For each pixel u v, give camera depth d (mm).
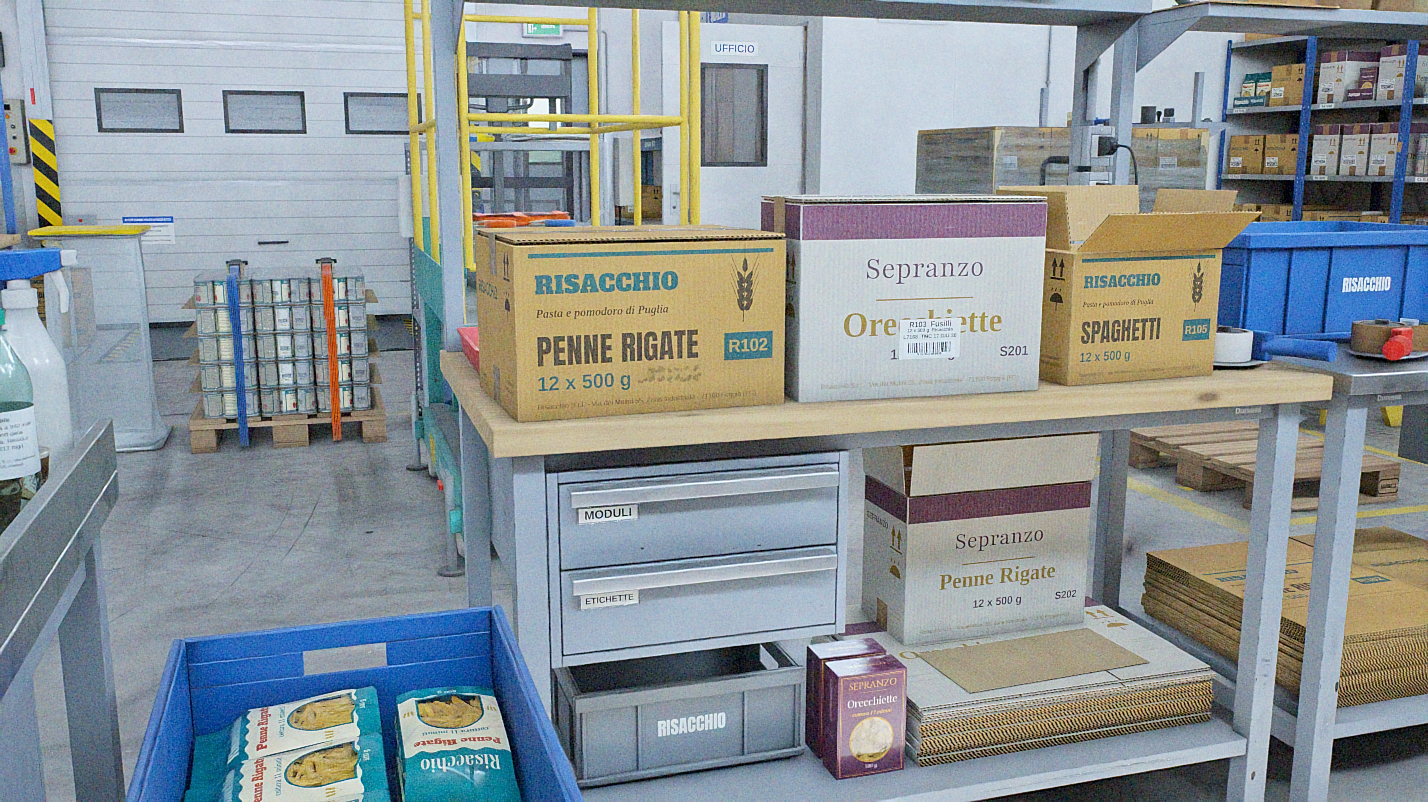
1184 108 8130
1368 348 2243
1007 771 2094
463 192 3493
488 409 1788
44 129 8665
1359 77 7288
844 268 1817
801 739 2209
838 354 1839
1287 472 2125
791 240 1832
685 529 1808
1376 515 4334
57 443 1338
